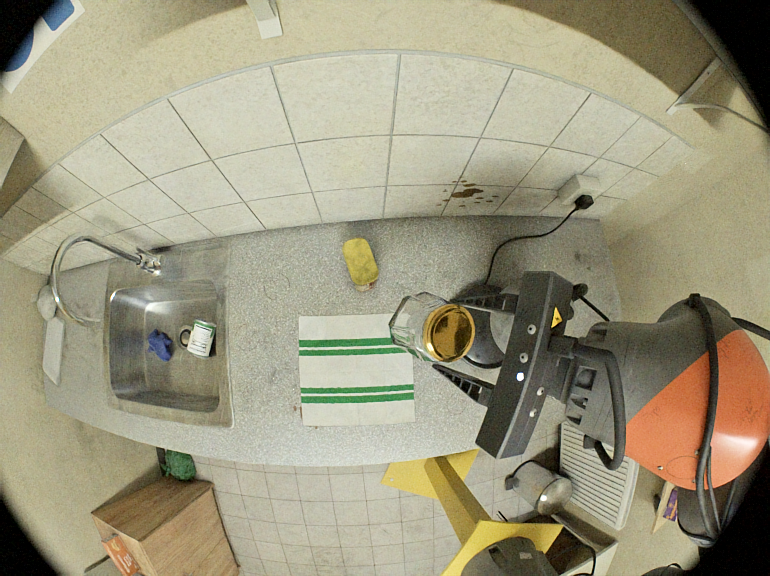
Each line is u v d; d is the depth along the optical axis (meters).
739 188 0.233
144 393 0.663
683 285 0.565
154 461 1.153
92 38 0.089
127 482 0.848
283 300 0.628
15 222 0.257
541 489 1.005
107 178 0.319
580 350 0.120
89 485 0.570
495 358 0.588
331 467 1.333
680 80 0.139
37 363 0.512
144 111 0.230
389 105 0.321
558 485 0.960
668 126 0.248
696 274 0.496
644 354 0.120
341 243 0.662
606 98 0.249
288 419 0.566
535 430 0.560
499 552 0.432
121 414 0.538
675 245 0.592
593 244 0.679
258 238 0.663
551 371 0.147
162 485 1.055
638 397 0.111
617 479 0.688
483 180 0.516
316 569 1.130
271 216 0.599
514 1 0.150
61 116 0.153
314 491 1.292
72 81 0.120
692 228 0.493
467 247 0.665
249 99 0.275
